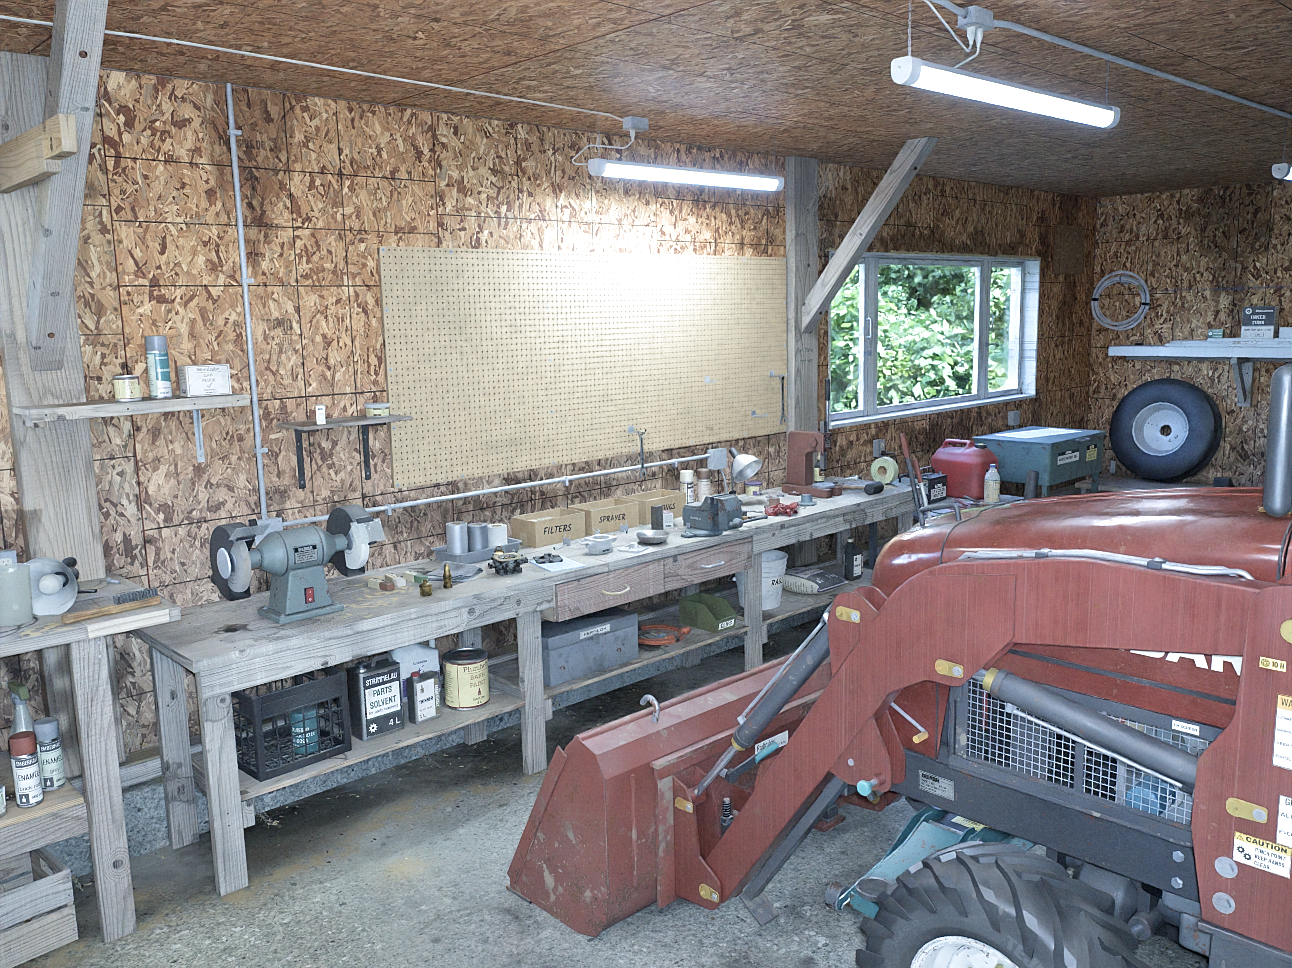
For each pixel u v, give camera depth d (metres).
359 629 3.422
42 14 2.721
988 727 2.401
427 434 4.209
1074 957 1.958
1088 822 2.353
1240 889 1.877
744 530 4.703
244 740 3.386
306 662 3.311
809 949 2.897
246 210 3.649
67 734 3.363
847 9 2.852
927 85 2.767
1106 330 8.237
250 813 3.273
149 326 3.468
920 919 2.199
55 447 3.256
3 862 3.129
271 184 3.701
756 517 4.563
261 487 3.758
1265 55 3.516
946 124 4.707
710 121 4.486
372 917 3.103
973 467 6.318
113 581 3.296
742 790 3.131
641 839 2.933
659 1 2.739
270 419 3.783
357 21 2.855
